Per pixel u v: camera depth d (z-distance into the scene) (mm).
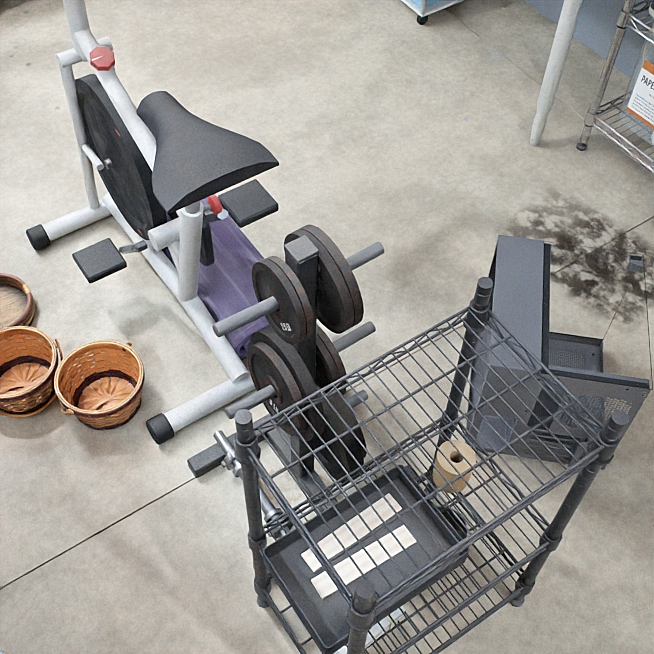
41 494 1954
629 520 1945
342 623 1448
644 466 2027
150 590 1828
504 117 2763
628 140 2710
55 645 1757
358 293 1397
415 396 2130
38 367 2155
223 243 2296
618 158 2659
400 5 3121
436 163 2630
